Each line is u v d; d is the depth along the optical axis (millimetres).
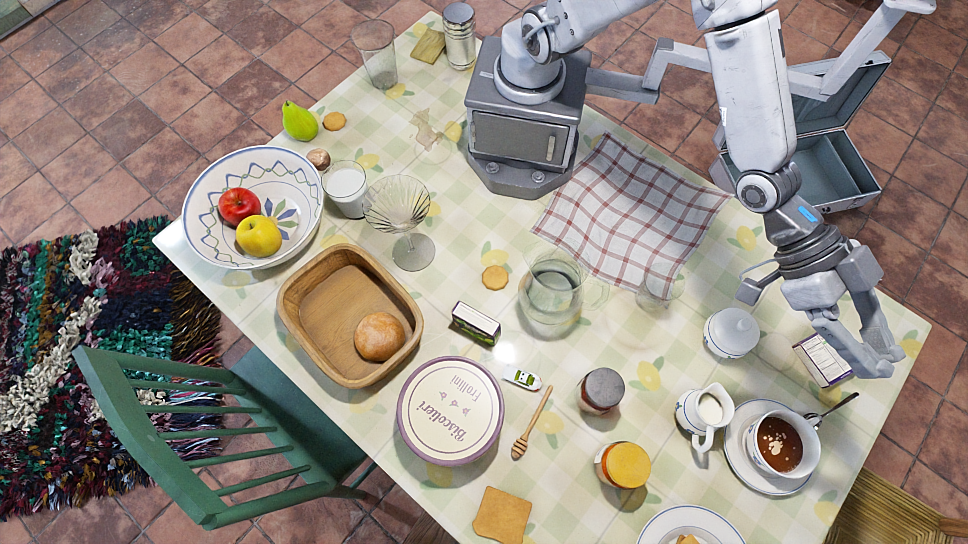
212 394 1592
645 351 878
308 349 808
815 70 1604
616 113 2046
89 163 1978
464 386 763
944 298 1722
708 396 793
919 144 1979
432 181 1018
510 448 817
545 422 833
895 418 1566
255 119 2052
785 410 763
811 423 762
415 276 937
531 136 867
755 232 967
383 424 834
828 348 847
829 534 1054
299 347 886
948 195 1886
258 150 958
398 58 1149
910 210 1861
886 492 1078
